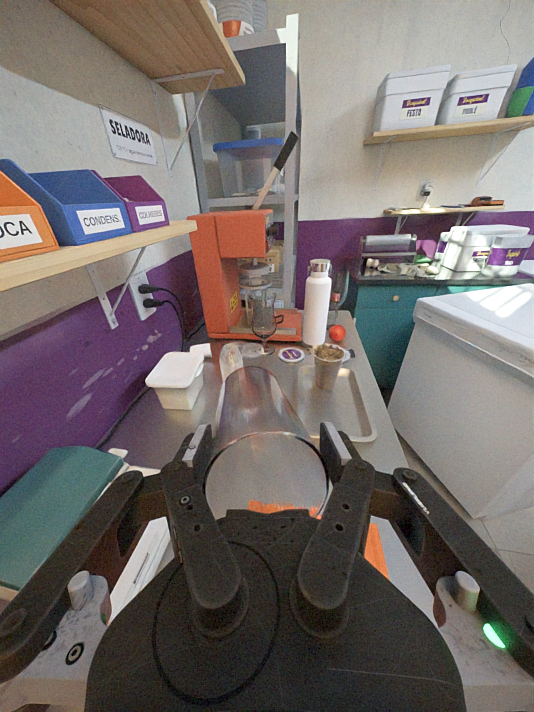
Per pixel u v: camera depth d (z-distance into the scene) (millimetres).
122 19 448
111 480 333
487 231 1315
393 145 1516
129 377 635
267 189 800
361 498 87
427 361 1181
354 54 1348
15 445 384
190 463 119
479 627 62
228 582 60
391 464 452
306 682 50
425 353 1186
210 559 66
